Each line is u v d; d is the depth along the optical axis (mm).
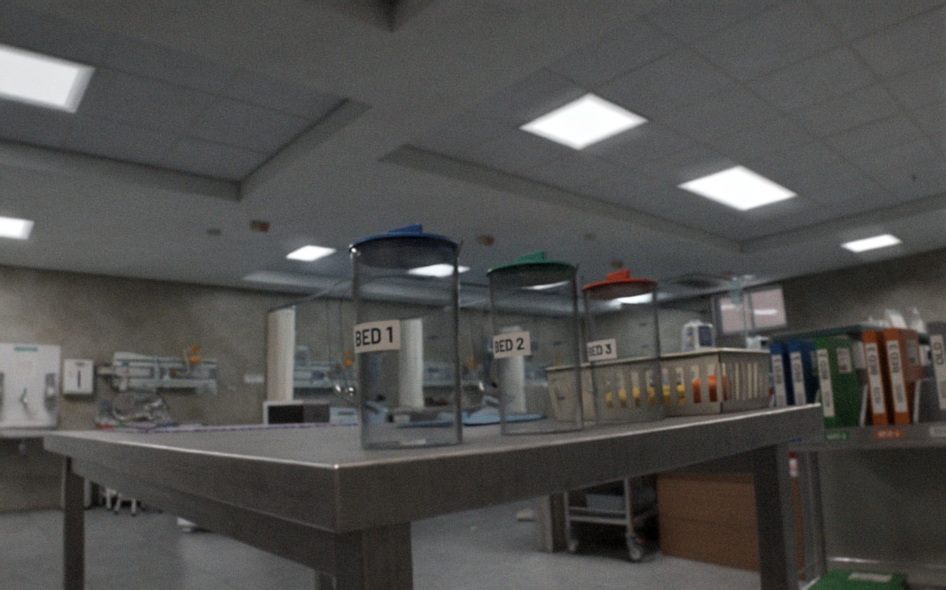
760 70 3283
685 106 3691
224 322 7225
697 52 3095
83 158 3805
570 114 3748
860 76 3351
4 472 5449
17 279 5824
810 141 4276
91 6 2196
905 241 6853
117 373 6266
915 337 1819
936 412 1750
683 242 6396
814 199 5634
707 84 3430
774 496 814
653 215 5918
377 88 3019
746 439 681
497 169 4587
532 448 459
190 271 6489
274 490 407
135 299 6586
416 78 2949
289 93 3299
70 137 3563
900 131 4122
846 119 3920
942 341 1589
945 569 1862
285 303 7795
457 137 4000
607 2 2425
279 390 7162
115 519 5107
